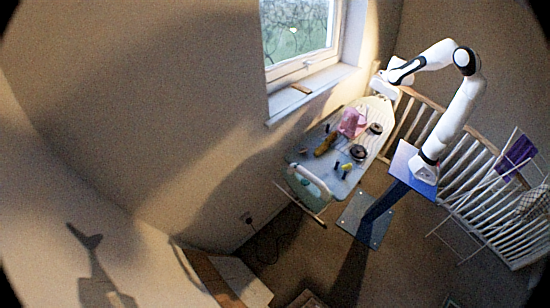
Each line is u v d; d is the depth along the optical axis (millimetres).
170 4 248
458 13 721
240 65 488
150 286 278
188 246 781
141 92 322
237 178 809
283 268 1218
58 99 161
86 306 80
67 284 75
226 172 726
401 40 1500
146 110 355
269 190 1150
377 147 875
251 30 435
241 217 1057
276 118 730
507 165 516
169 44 308
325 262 1220
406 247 1170
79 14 114
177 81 379
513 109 621
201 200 701
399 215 1394
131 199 431
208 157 605
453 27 875
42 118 138
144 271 305
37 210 87
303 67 947
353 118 815
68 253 116
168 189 536
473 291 571
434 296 761
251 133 707
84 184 272
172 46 316
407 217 1363
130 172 394
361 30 901
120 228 337
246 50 469
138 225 452
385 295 930
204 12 314
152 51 289
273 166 1001
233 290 693
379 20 967
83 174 273
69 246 128
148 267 336
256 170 892
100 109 259
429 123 1162
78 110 213
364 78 1343
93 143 274
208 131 544
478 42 712
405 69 621
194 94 436
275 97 843
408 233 1254
